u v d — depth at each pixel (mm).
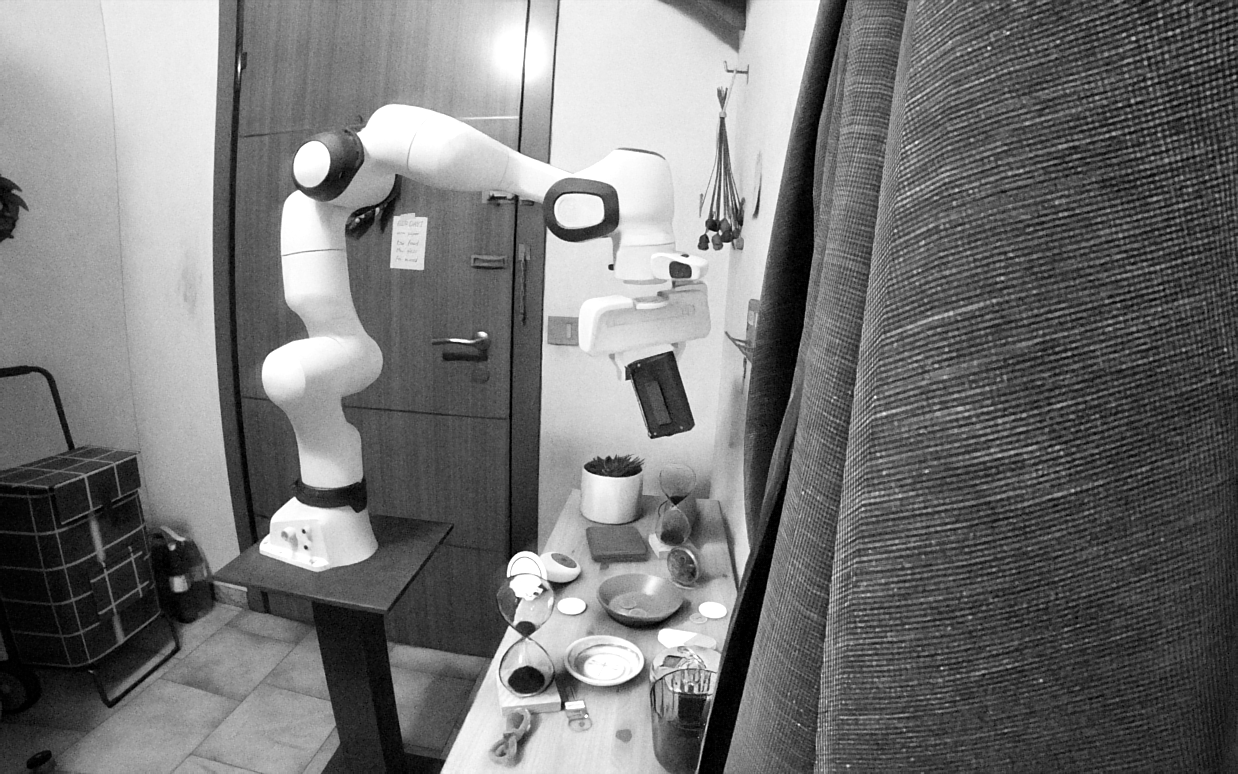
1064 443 87
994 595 92
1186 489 84
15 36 1360
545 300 1628
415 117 796
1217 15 80
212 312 1729
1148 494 85
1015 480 90
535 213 1568
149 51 1564
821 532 132
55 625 1282
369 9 1475
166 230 1686
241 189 1619
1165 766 89
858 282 125
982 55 90
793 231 237
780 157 828
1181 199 82
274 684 1588
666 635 742
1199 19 80
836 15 211
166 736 1305
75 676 1468
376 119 804
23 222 1395
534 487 1730
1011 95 88
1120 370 85
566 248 1594
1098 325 85
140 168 1650
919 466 99
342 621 995
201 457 1846
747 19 1237
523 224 1577
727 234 1236
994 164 90
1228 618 88
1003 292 90
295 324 1692
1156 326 83
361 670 1017
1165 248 82
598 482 1102
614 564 963
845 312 128
